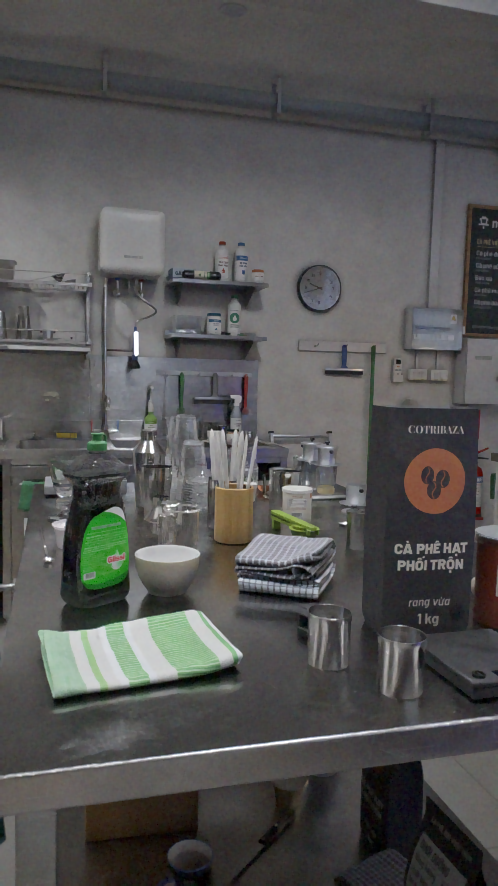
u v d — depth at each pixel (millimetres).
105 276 3793
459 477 972
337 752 713
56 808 642
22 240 3757
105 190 3845
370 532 1018
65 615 1040
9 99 3672
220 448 1606
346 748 715
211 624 960
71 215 3811
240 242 3953
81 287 3862
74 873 1385
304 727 728
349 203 4224
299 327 4219
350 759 718
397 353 4407
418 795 1411
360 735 719
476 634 942
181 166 3940
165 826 1509
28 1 2925
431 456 962
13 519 3285
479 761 2263
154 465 1821
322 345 4253
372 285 4316
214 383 4070
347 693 809
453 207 4409
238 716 748
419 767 1405
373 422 1014
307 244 4180
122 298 3926
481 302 4514
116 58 3439
